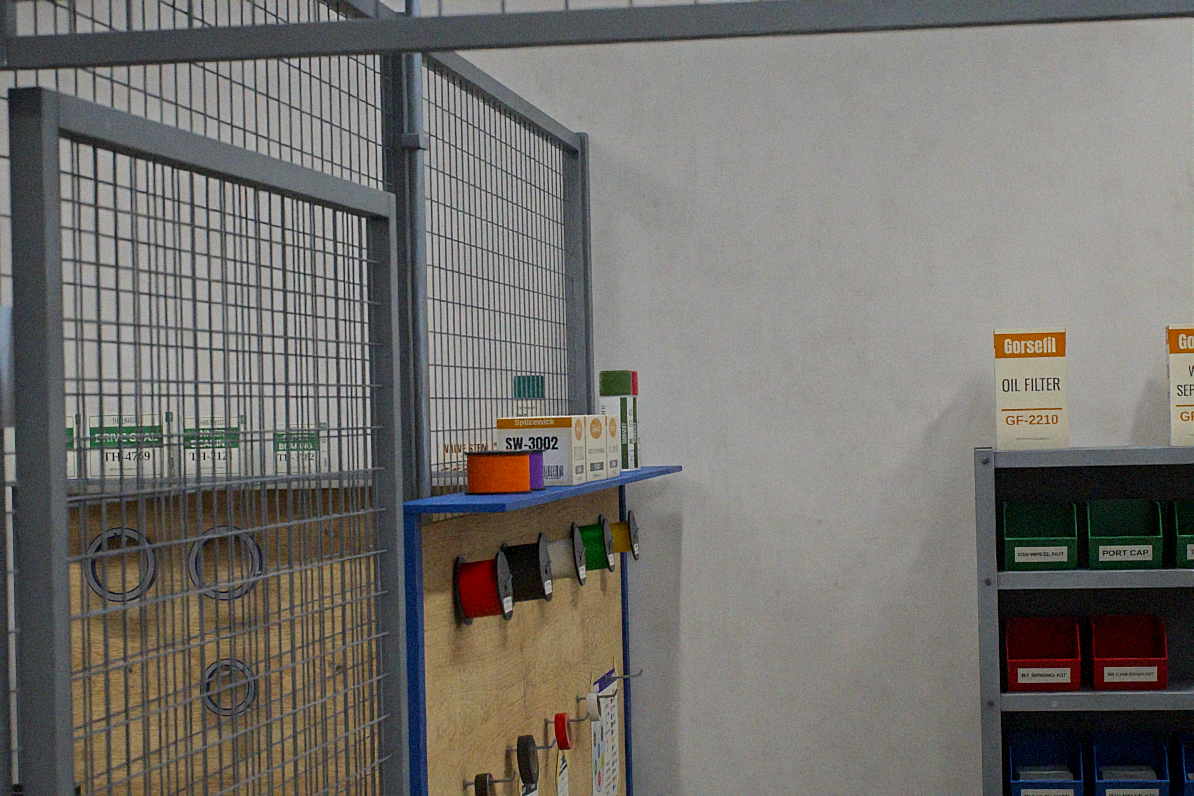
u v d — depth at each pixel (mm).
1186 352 5043
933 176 5350
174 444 2655
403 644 3203
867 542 5367
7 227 5642
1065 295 5310
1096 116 5302
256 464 5558
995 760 5003
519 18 2014
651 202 5436
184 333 5583
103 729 2241
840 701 5374
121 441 2312
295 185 2800
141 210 5598
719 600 5411
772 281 5398
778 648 5393
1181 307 5276
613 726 5199
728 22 1990
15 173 2114
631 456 4984
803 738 5385
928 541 5349
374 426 3149
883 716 5361
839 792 5373
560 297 5463
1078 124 5308
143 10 2585
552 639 4490
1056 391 5078
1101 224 5300
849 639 5372
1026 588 5000
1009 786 5207
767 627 5397
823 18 1980
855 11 1976
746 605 5403
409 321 3708
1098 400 5300
